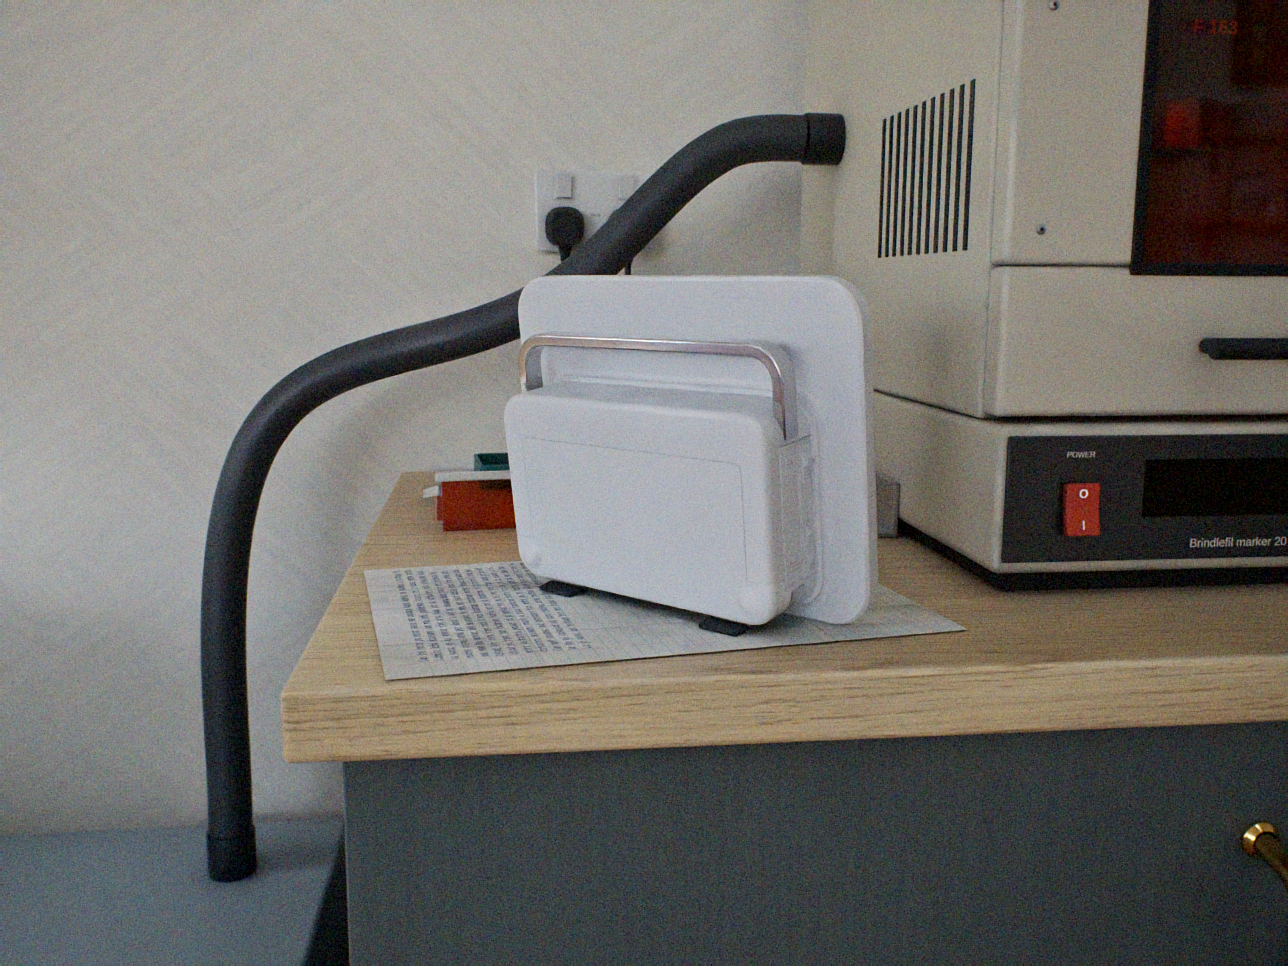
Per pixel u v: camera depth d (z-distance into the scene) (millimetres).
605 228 934
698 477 575
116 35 1046
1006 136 637
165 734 1149
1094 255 647
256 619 1143
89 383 1089
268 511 1128
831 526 587
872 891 581
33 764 1137
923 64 760
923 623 606
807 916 578
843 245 943
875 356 866
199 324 1093
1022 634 591
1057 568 668
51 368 1083
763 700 529
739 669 533
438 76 1086
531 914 560
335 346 1112
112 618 1125
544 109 1102
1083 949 601
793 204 1146
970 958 594
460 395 1134
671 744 527
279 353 1107
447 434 1138
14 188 1055
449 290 1117
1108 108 635
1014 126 631
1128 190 644
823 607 603
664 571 605
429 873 550
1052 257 644
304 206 1089
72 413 1091
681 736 527
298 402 970
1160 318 658
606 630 590
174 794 1160
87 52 1045
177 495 1115
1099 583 683
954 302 713
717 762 560
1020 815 585
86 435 1096
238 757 1013
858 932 583
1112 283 651
